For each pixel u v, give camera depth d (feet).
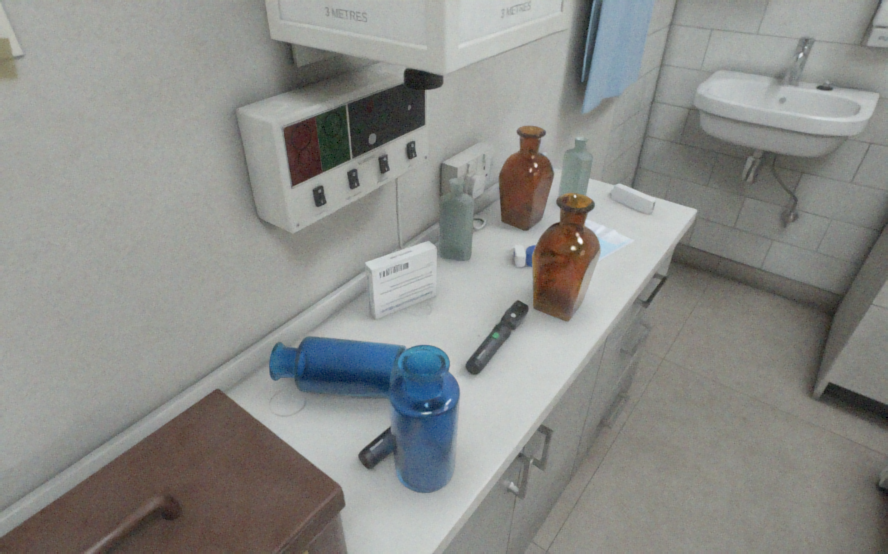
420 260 3.302
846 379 5.614
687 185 7.590
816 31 5.945
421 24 1.677
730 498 5.028
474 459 2.534
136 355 2.446
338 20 1.885
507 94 4.214
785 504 4.978
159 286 2.413
